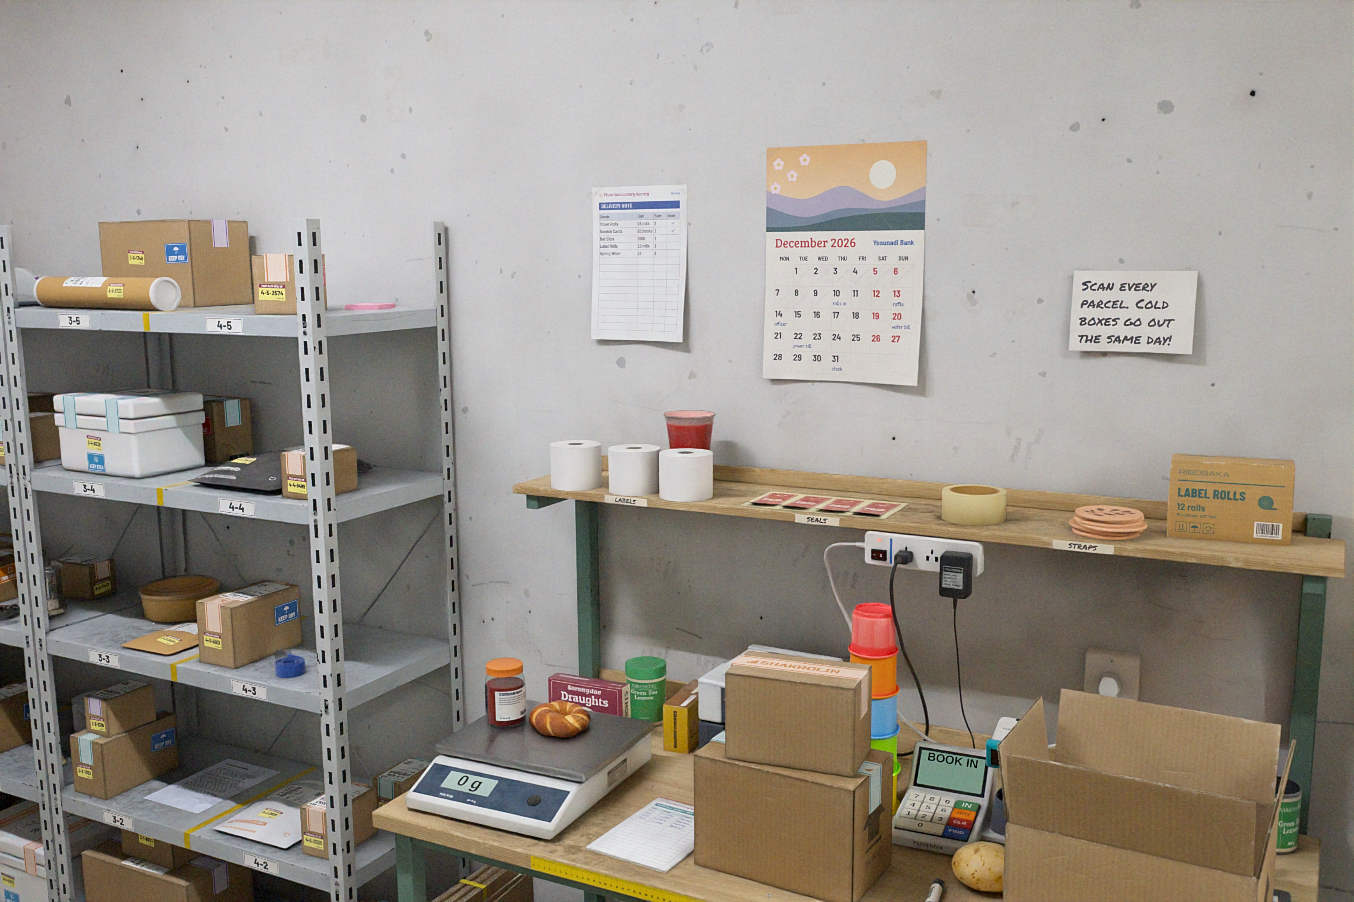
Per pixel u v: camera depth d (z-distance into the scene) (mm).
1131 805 1505
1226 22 1907
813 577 2372
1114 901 1550
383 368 2789
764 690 1803
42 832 2957
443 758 2147
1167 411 2031
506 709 2215
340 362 2845
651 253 2427
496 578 2729
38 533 2844
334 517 2408
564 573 2642
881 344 2234
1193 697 2079
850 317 2255
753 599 2439
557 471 2324
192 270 2731
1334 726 1985
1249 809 1428
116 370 3205
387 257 2736
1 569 3118
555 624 2673
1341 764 1988
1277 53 1881
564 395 2574
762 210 2308
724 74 2302
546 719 2186
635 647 2586
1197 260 1976
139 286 2584
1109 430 2078
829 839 1768
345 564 2933
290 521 2425
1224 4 1904
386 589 2884
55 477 2740
